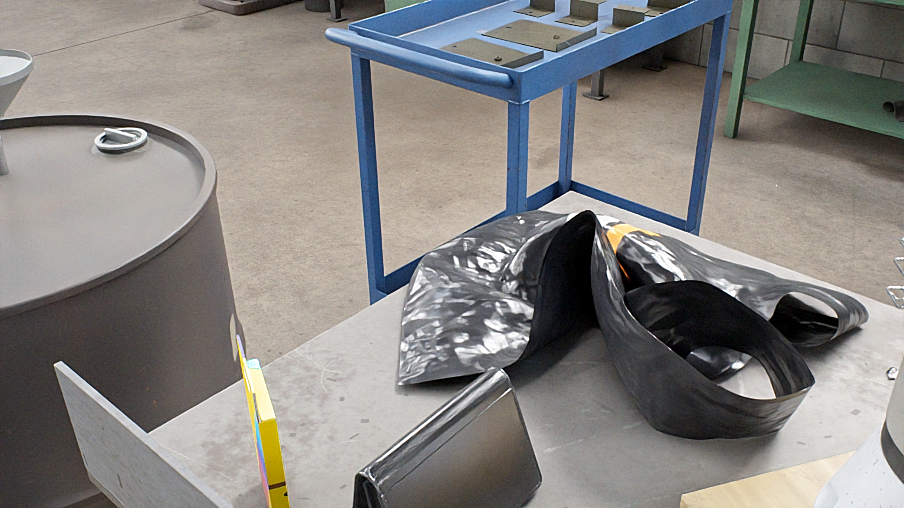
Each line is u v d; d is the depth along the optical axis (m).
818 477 0.502
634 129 3.526
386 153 3.361
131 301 1.022
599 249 0.593
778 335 0.537
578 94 3.868
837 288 0.701
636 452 0.547
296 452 0.551
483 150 3.372
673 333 0.599
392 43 1.762
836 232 2.795
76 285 0.955
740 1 3.906
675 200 2.998
